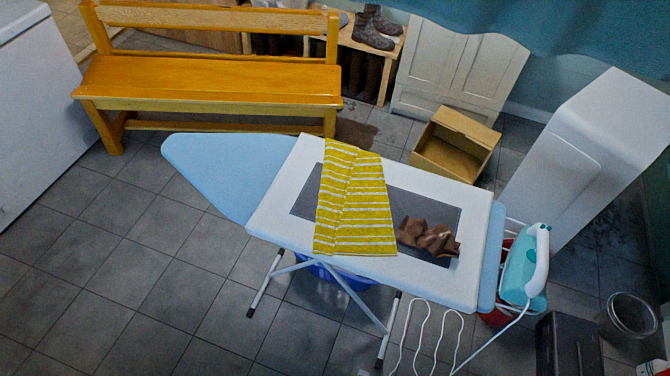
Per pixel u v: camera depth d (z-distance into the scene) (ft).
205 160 4.221
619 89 5.512
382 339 6.043
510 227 6.843
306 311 6.229
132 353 5.680
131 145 8.051
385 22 8.281
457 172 8.127
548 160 5.635
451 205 4.071
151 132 8.303
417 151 8.340
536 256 3.369
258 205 3.920
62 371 5.477
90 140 7.717
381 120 8.986
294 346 5.895
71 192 7.269
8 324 5.802
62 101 6.851
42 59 6.262
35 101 6.376
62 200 7.152
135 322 5.945
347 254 3.613
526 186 6.158
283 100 6.860
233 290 6.354
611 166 4.986
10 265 6.348
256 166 4.218
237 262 6.653
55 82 6.607
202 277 6.451
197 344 5.817
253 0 8.456
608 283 6.872
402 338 6.054
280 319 6.125
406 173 4.266
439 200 4.103
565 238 6.069
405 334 6.112
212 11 6.783
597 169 5.135
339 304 6.333
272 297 6.329
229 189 4.013
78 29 10.355
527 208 6.352
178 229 6.955
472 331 6.206
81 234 6.767
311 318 6.167
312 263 5.513
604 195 5.244
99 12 6.752
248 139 4.445
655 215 7.618
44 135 6.728
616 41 1.495
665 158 7.880
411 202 4.060
